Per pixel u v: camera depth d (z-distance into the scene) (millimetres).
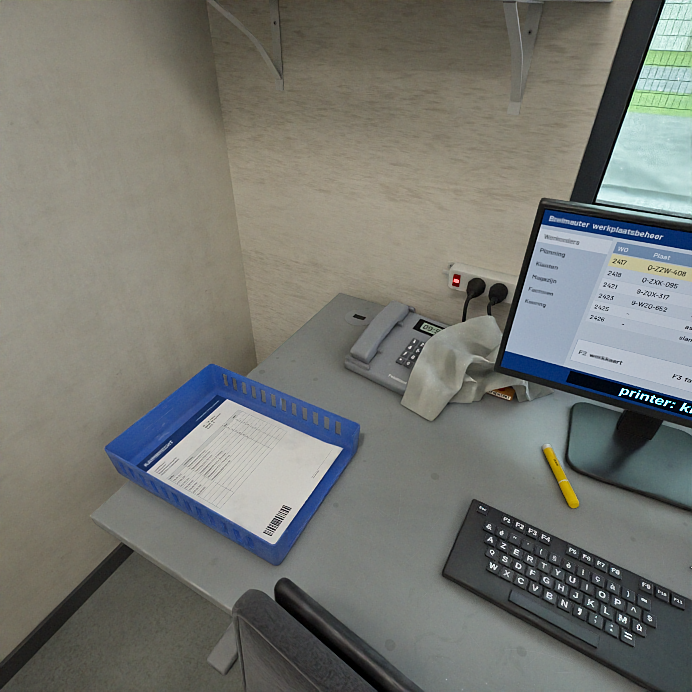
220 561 649
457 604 607
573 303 691
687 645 557
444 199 1040
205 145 1193
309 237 1289
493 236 1030
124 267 1087
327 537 681
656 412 730
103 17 876
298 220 1276
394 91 967
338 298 1239
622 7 729
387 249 1185
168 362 1314
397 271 1206
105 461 1217
